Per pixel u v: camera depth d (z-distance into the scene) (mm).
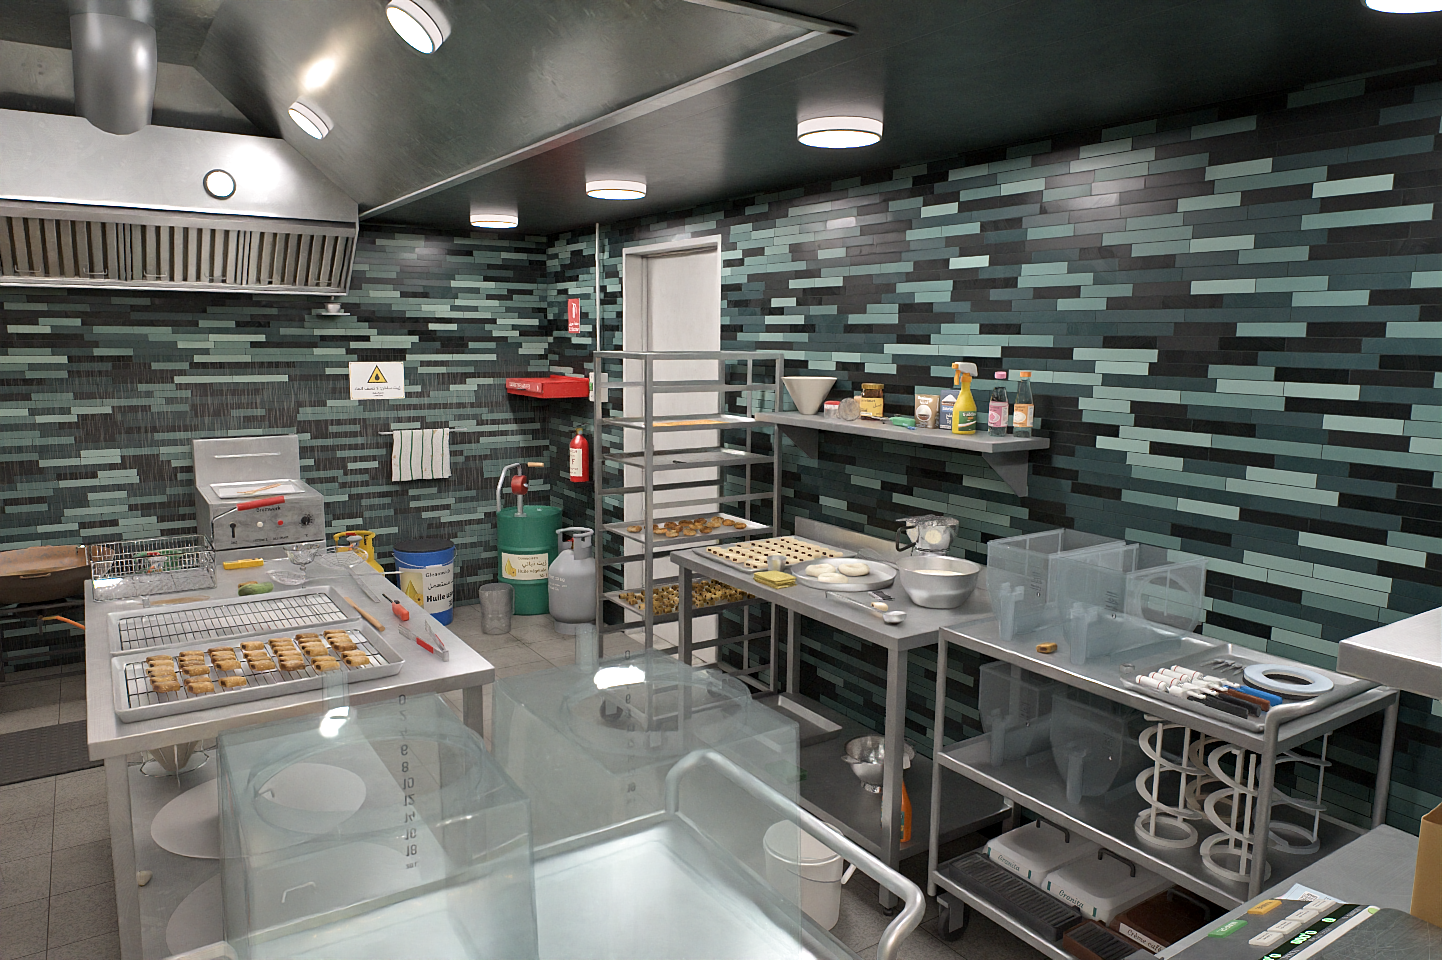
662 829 1589
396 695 2276
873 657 3711
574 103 2754
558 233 5833
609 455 4065
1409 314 2134
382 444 5606
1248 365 2437
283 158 4723
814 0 1739
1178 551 2631
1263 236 2384
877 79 2271
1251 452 2447
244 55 3999
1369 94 2169
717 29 2109
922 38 1954
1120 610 2794
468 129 3337
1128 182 2677
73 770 3705
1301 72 2175
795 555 3560
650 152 3220
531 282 5975
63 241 4411
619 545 5450
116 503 4918
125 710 2025
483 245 5781
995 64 2136
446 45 2898
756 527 4168
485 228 5658
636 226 5022
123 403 4879
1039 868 2631
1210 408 2528
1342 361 2255
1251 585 2471
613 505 5477
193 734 2047
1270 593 2432
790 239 3954
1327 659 2330
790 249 3959
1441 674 803
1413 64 2094
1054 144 2868
